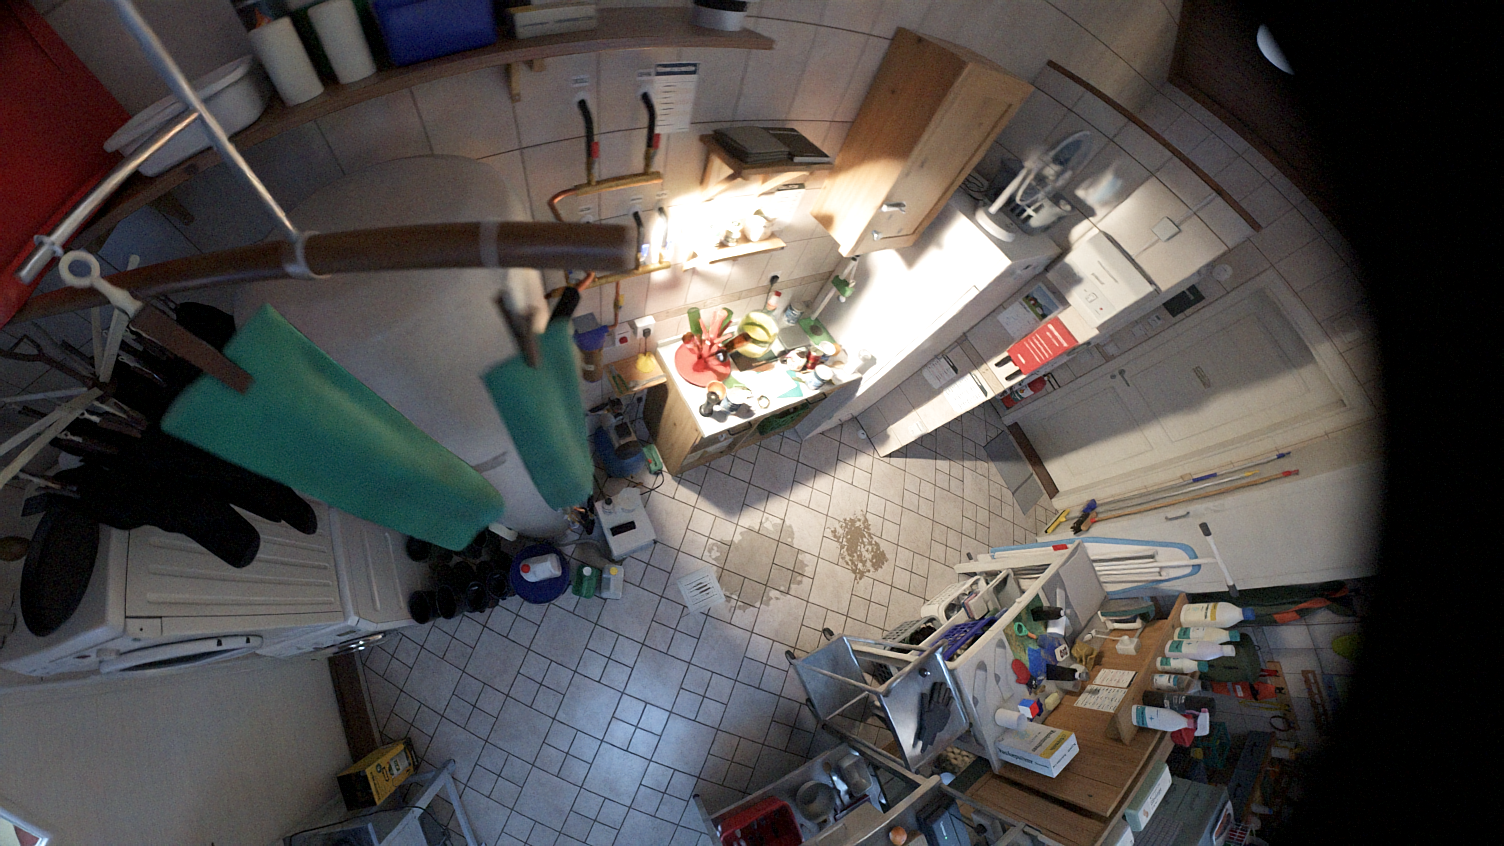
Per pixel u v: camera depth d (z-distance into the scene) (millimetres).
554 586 1804
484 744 1729
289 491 709
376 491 278
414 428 296
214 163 309
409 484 297
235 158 110
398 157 624
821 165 790
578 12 376
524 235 156
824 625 1991
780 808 1390
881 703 1115
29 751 366
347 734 1611
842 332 1766
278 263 163
